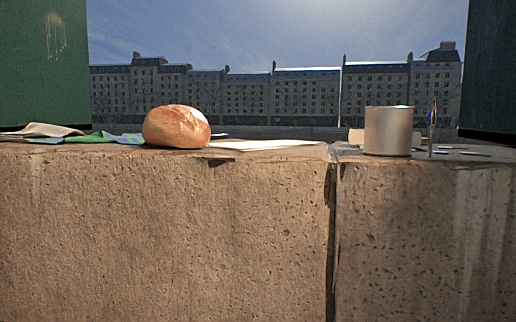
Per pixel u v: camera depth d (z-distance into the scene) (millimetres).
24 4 940
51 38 1037
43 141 728
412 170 505
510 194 482
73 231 640
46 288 670
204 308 603
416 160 508
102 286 643
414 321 531
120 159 602
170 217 596
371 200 522
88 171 618
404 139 527
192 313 610
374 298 539
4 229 674
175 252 602
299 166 543
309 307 564
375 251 530
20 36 931
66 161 625
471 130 900
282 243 559
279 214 553
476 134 870
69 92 1118
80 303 658
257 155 578
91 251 638
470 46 923
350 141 695
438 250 510
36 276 672
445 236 506
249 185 559
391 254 525
